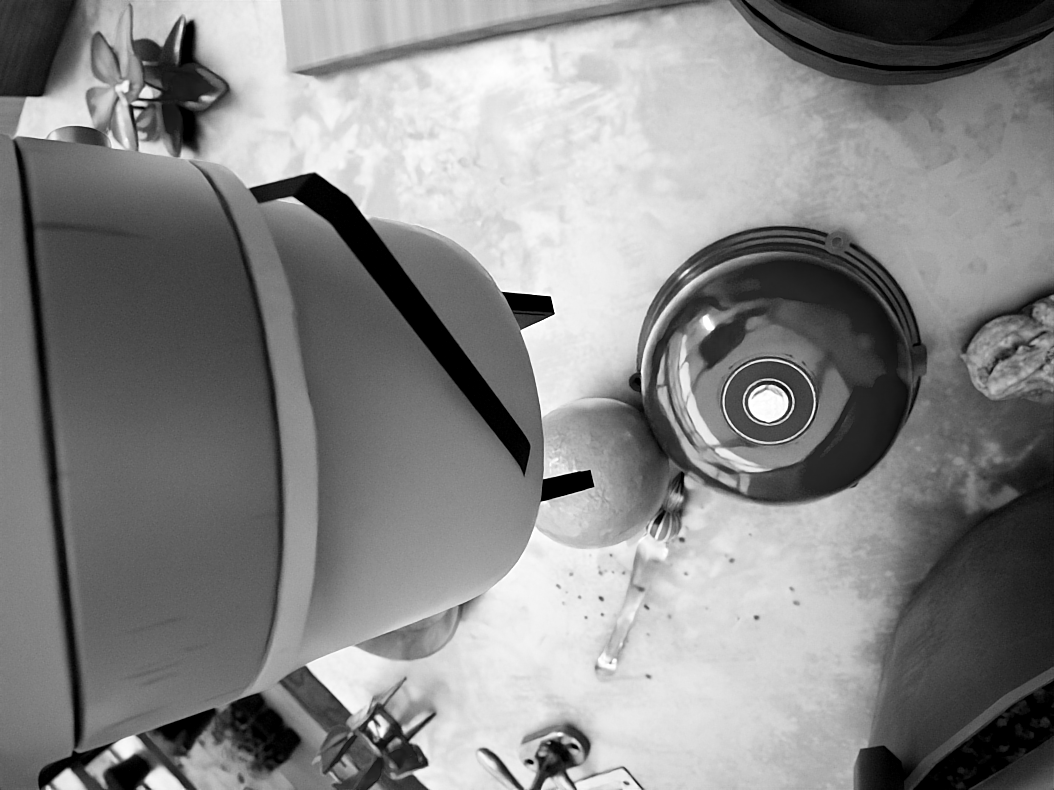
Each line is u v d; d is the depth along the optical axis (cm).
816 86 22.4
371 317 8.7
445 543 9.4
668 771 35.3
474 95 27.1
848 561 27.7
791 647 30.0
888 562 27.0
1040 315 20.8
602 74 25.0
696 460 23.5
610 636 33.6
